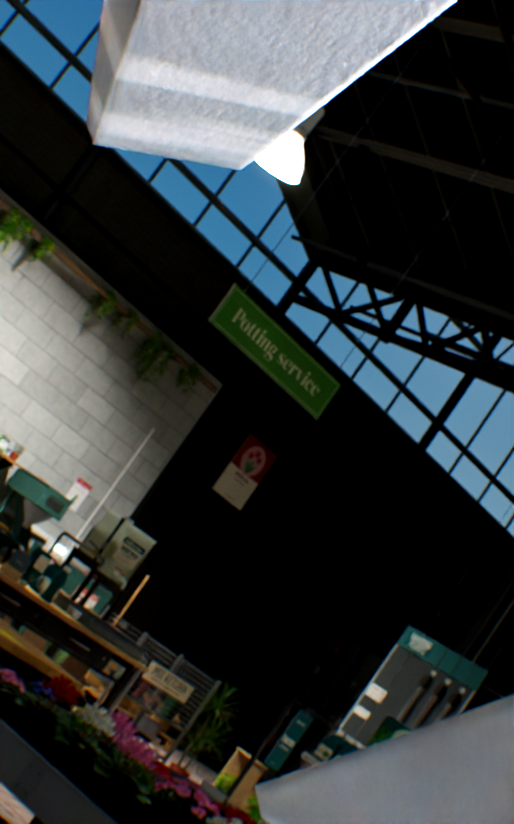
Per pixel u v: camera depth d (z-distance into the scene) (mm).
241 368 16862
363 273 15509
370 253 16477
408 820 59
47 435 15624
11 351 15091
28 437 15496
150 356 16013
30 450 15555
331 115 15450
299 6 80
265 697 18545
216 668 17931
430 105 14074
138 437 16306
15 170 14653
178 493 16843
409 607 18371
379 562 19024
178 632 17425
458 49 13245
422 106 14178
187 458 16776
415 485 19152
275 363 11217
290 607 18349
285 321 17163
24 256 14869
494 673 17196
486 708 53
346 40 84
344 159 15785
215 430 16893
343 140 15341
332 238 16924
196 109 85
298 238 16508
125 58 80
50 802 3356
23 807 7959
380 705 13574
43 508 15021
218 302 16541
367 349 17963
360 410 18228
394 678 13570
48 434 15628
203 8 78
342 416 18086
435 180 14699
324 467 18153
